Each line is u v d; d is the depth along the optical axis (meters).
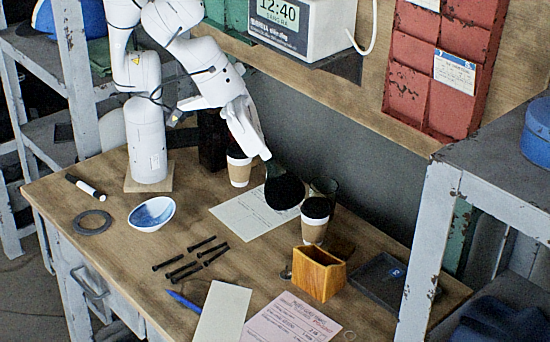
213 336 1.289
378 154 1.692
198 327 1.300
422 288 1.008
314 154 1.883
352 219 1.602
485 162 0.885
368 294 1.390
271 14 1.347
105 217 1.573
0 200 2.428
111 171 1.734
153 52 1.515
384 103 1.368
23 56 1.892
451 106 1.250
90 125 1.780
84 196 1.646
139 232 1.544
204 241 1.511
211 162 1.712
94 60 1.814
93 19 1.940
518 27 1.122
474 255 1.581
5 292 2.442
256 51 1.671
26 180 2.305
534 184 0.848
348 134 1.747
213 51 1.145
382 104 1.365
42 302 2.408
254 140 1.143
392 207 1.728
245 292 1.395
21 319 2.341
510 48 1.148
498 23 1.123
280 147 1.990
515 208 0.833
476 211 1.394
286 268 1.425
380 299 1.369
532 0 1.086
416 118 1.342
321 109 1.788
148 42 1.969
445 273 1.461
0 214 2.455
